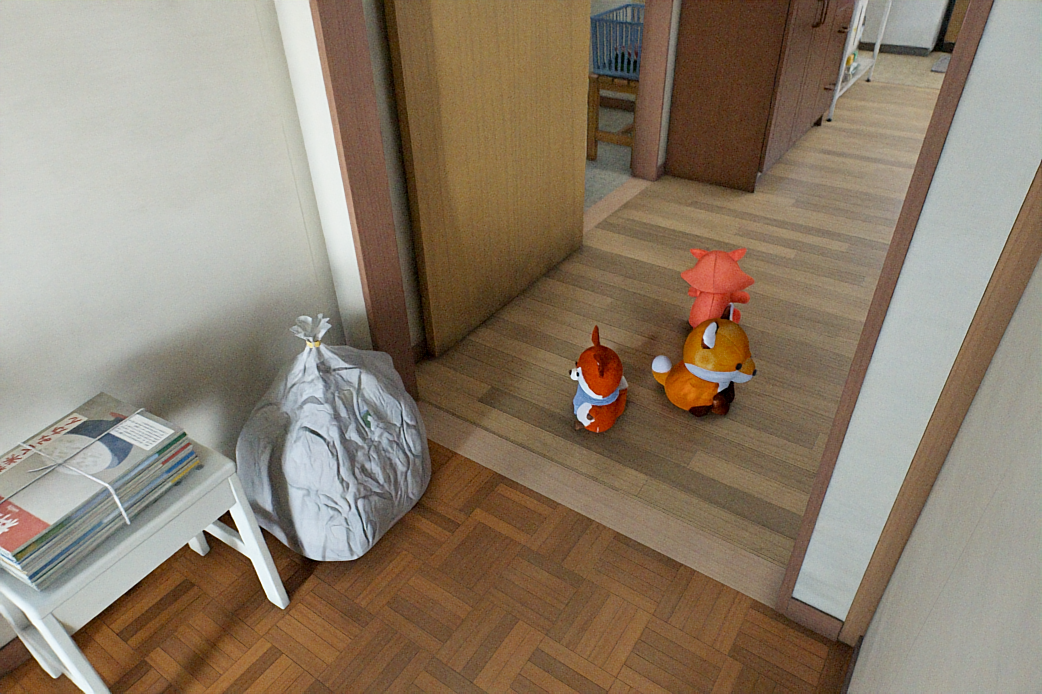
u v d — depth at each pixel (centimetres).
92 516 102.0
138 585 144.6
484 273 213.2
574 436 178.1
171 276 132.0
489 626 134.9
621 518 155.9
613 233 272.0
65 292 117.1
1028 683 30.6
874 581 119.3
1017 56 73.8
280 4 131.5
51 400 120.8
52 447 109.9
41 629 99.5
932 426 99.4
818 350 206.1
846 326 215.9
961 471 78.4
